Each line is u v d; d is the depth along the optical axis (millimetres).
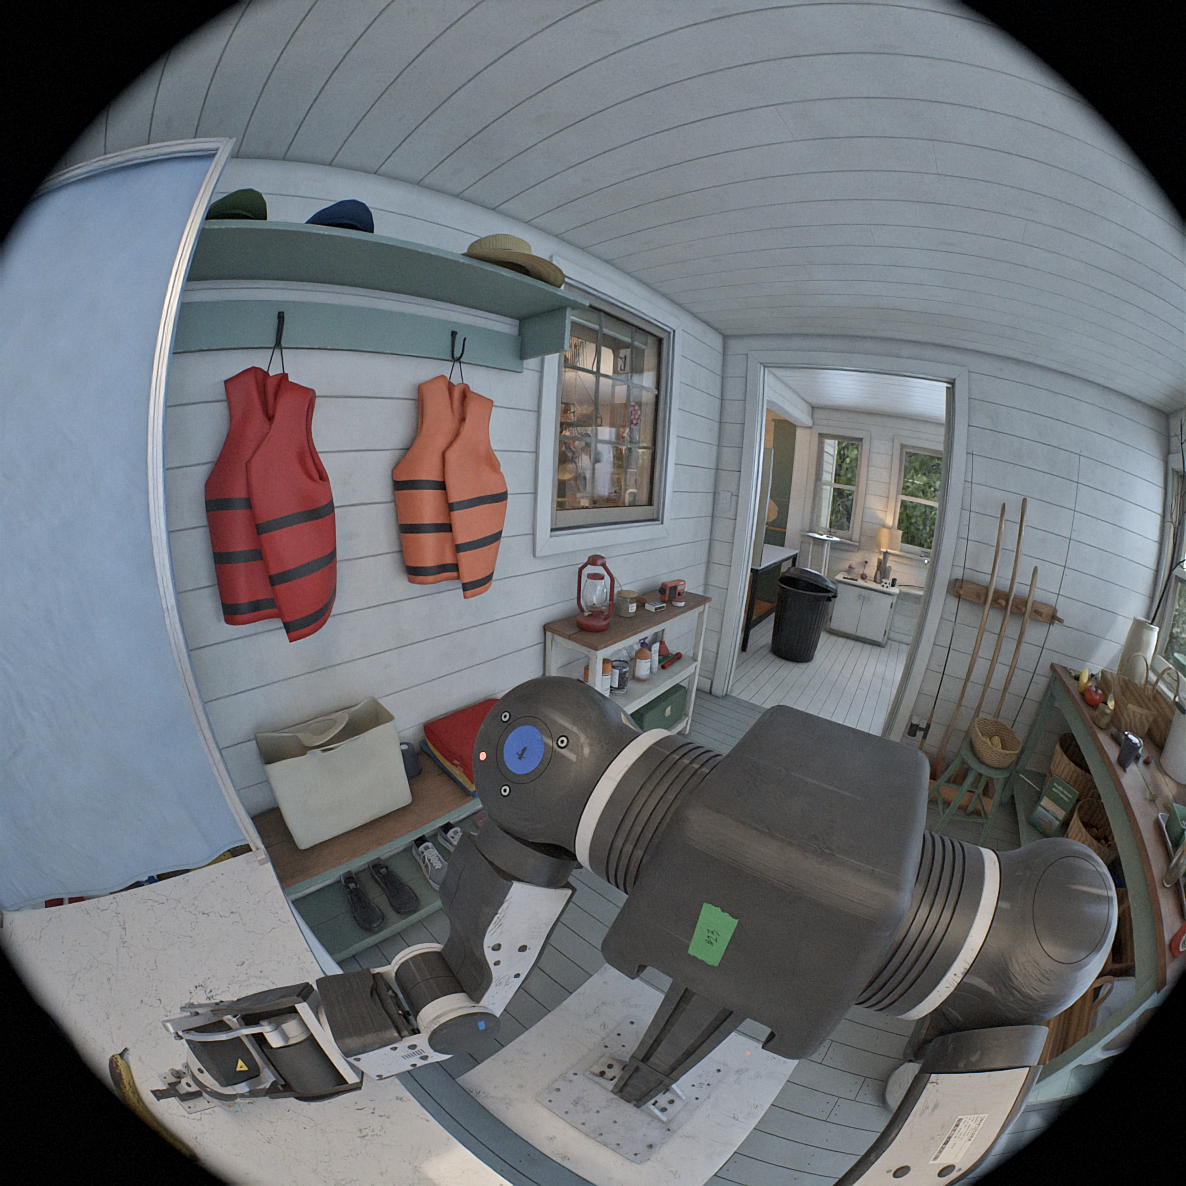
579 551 1706
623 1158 241
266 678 883
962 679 1709
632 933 179
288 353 739
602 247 1272
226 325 580
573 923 1163
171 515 622
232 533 680
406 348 955
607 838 196
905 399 2670
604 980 622
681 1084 386
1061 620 1165
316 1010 159
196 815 397
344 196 653
